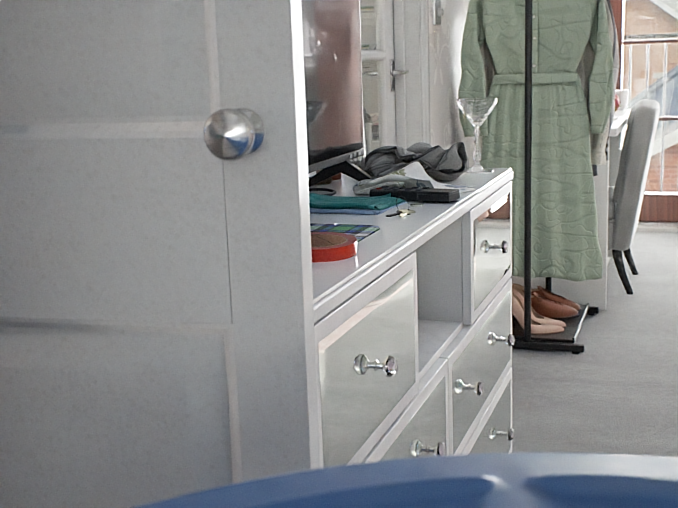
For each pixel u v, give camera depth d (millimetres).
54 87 964
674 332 3711
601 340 3640
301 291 941
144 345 1003
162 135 944
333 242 1378
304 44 1770
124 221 971
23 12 955
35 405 1041
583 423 2843
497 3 3470
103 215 975
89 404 1026
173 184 950
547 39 3437
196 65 931
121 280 984
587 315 3986
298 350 954
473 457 514
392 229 1522
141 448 1022
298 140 918
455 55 3673
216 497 477
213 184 941
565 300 3883
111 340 1012
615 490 464
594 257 3528
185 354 992
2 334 1041
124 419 1019
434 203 1771
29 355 1034
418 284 1915
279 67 902
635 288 4403
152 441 1017
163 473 1021
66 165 973
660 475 486
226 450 1007
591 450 2651
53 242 994
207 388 995
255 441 985
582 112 3447
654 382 3168
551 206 3535
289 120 910
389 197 1800
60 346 1025
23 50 963
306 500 453
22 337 1036
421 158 2025
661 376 3224
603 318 3934
